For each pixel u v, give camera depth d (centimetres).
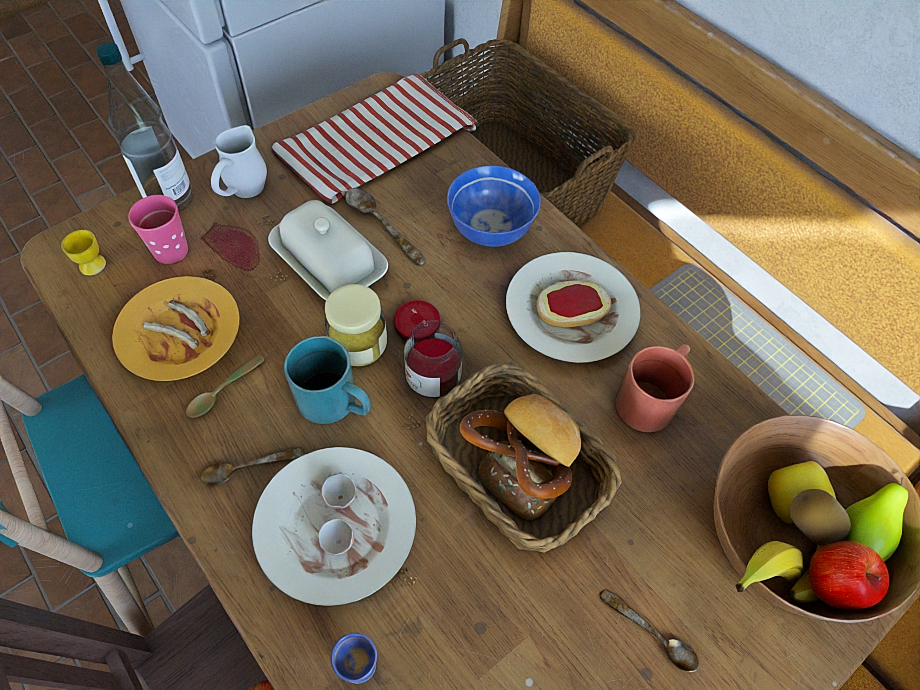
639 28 138.1
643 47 145.8
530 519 89.2
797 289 136.9
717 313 143.0
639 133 148.9
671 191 150.4
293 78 171.5
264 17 155.0
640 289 111.4
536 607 85.6
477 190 117.3
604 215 156.5
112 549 104.8
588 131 150.5
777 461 93.1
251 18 153.2
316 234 107.5
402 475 94.1
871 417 131.7
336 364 98.6
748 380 103.2
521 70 156.9
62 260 111.3
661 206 166.8
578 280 108.5
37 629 81.0
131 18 190.1
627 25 140.1
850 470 90.6
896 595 79.0
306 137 125.7
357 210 117.6
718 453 97.0
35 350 189.2
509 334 106.3
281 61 165.9
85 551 99.9
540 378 102.4
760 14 121.1
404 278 111.3
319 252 105.9
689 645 83.7
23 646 81.2
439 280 111.2
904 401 139.6
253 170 114.5
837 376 141.6
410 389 100.9
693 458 96.5
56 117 238.0
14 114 238.3
